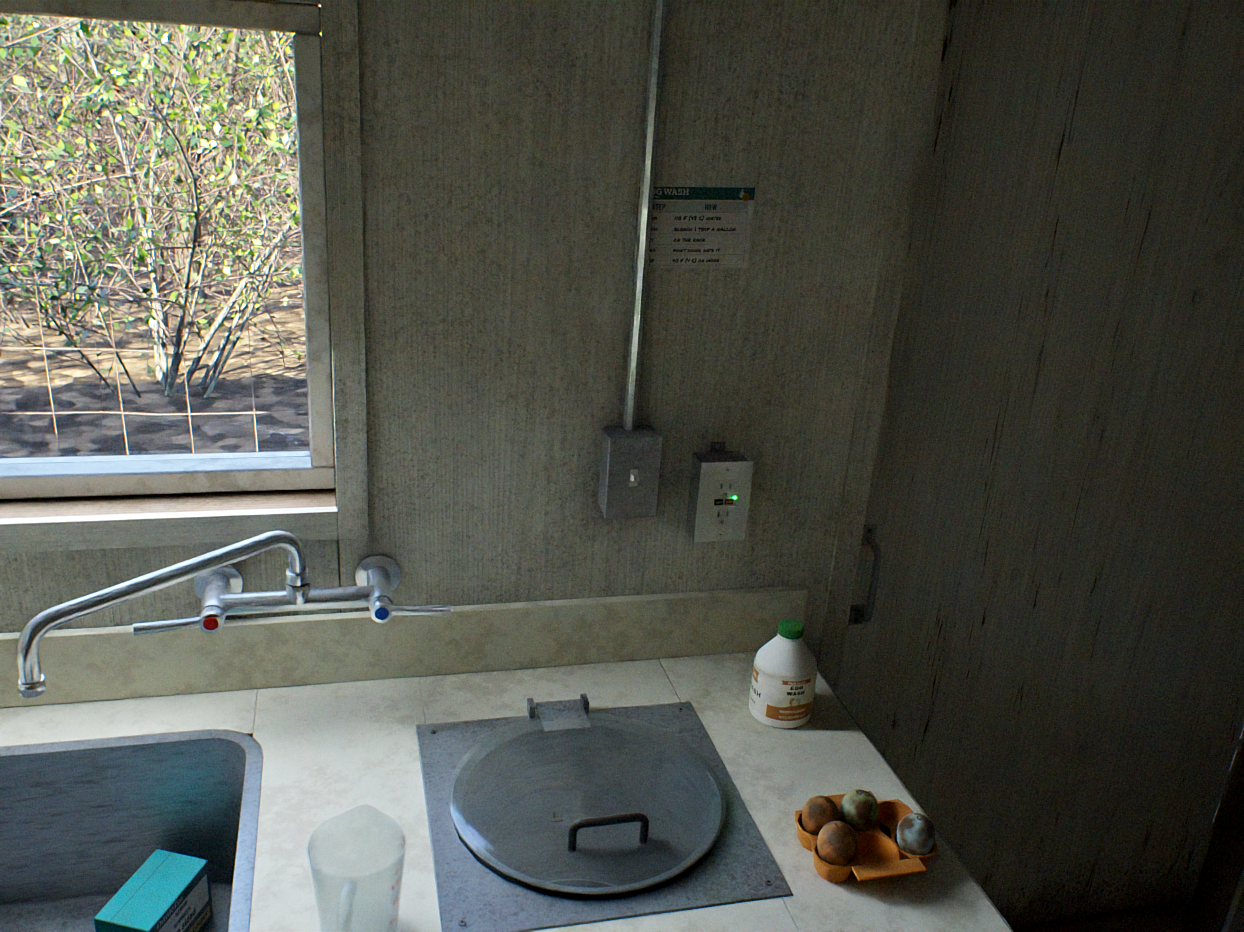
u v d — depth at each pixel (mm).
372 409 1385
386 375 1373
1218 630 2037
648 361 1451
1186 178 1661
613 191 1356
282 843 1202
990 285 1648
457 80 1264
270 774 1309
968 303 1650
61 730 1360
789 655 1444
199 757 1370
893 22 1362
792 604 1632
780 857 1235
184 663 1431
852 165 1419
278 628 1445
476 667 1541
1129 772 2122
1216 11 1570
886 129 1411
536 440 1455
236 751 1364
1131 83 1580
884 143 1418
